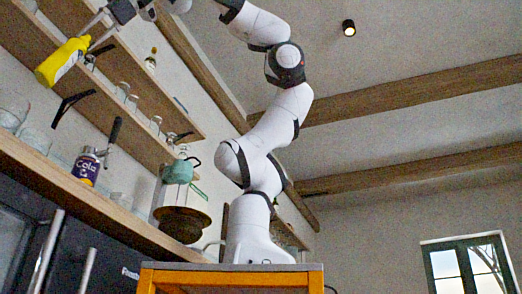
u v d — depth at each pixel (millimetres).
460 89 2798
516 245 3902
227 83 3141
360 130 3604
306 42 2731
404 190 4615
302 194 4420
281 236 3495
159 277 718
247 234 886
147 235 908
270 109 1042
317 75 3013
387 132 3610
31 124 1302
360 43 2708
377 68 2908
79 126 1534
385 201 4896
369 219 4853
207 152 2602
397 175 3993
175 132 2114
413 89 2874
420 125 3489
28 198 655
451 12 2413
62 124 1446
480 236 4259
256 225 906
